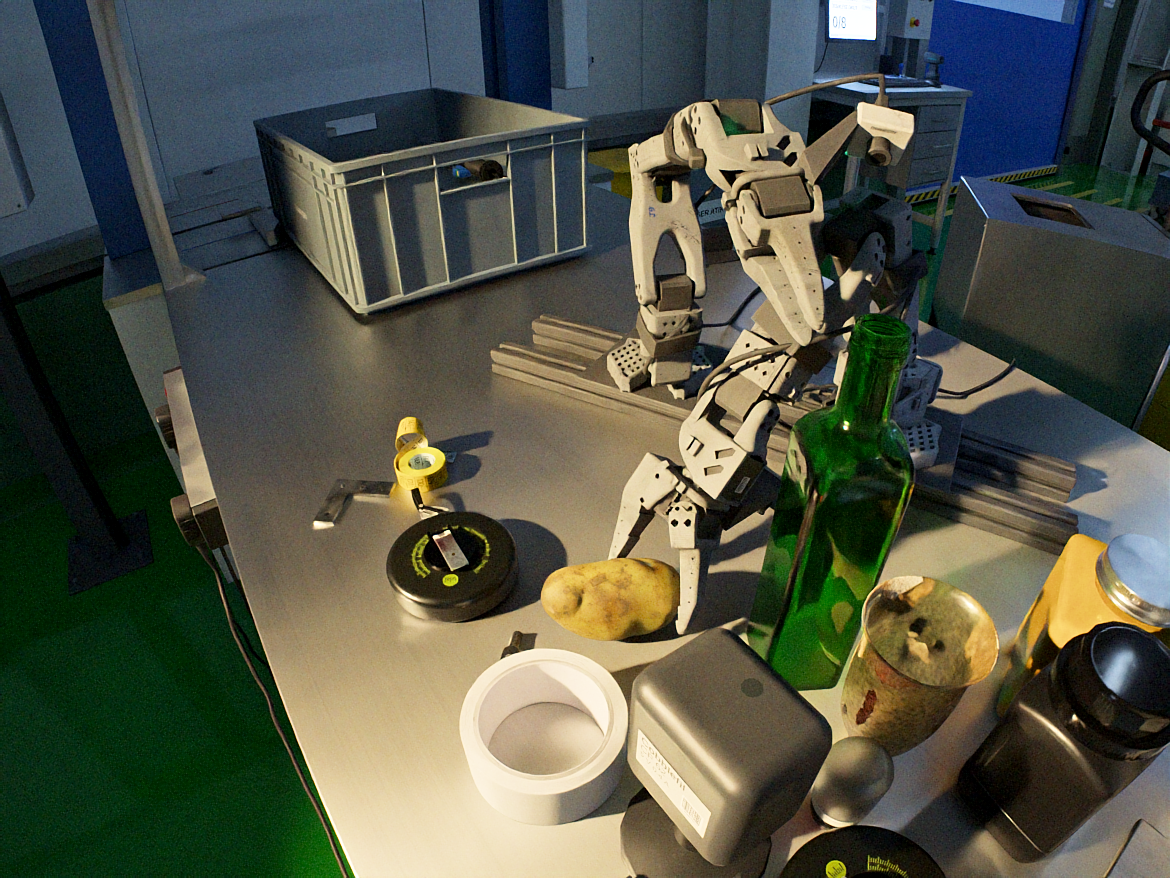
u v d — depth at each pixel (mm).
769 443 641
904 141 377
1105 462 629
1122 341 1371
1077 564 380
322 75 2085
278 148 1063
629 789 395
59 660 1439
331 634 497
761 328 462
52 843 1071
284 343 886
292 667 471
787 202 371
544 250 1045
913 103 2701
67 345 1931
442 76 2314
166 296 1055
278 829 1147
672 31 2719
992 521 552
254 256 1197
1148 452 639
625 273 1033
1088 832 335
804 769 253
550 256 1048
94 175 1146
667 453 666
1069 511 573
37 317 1832
